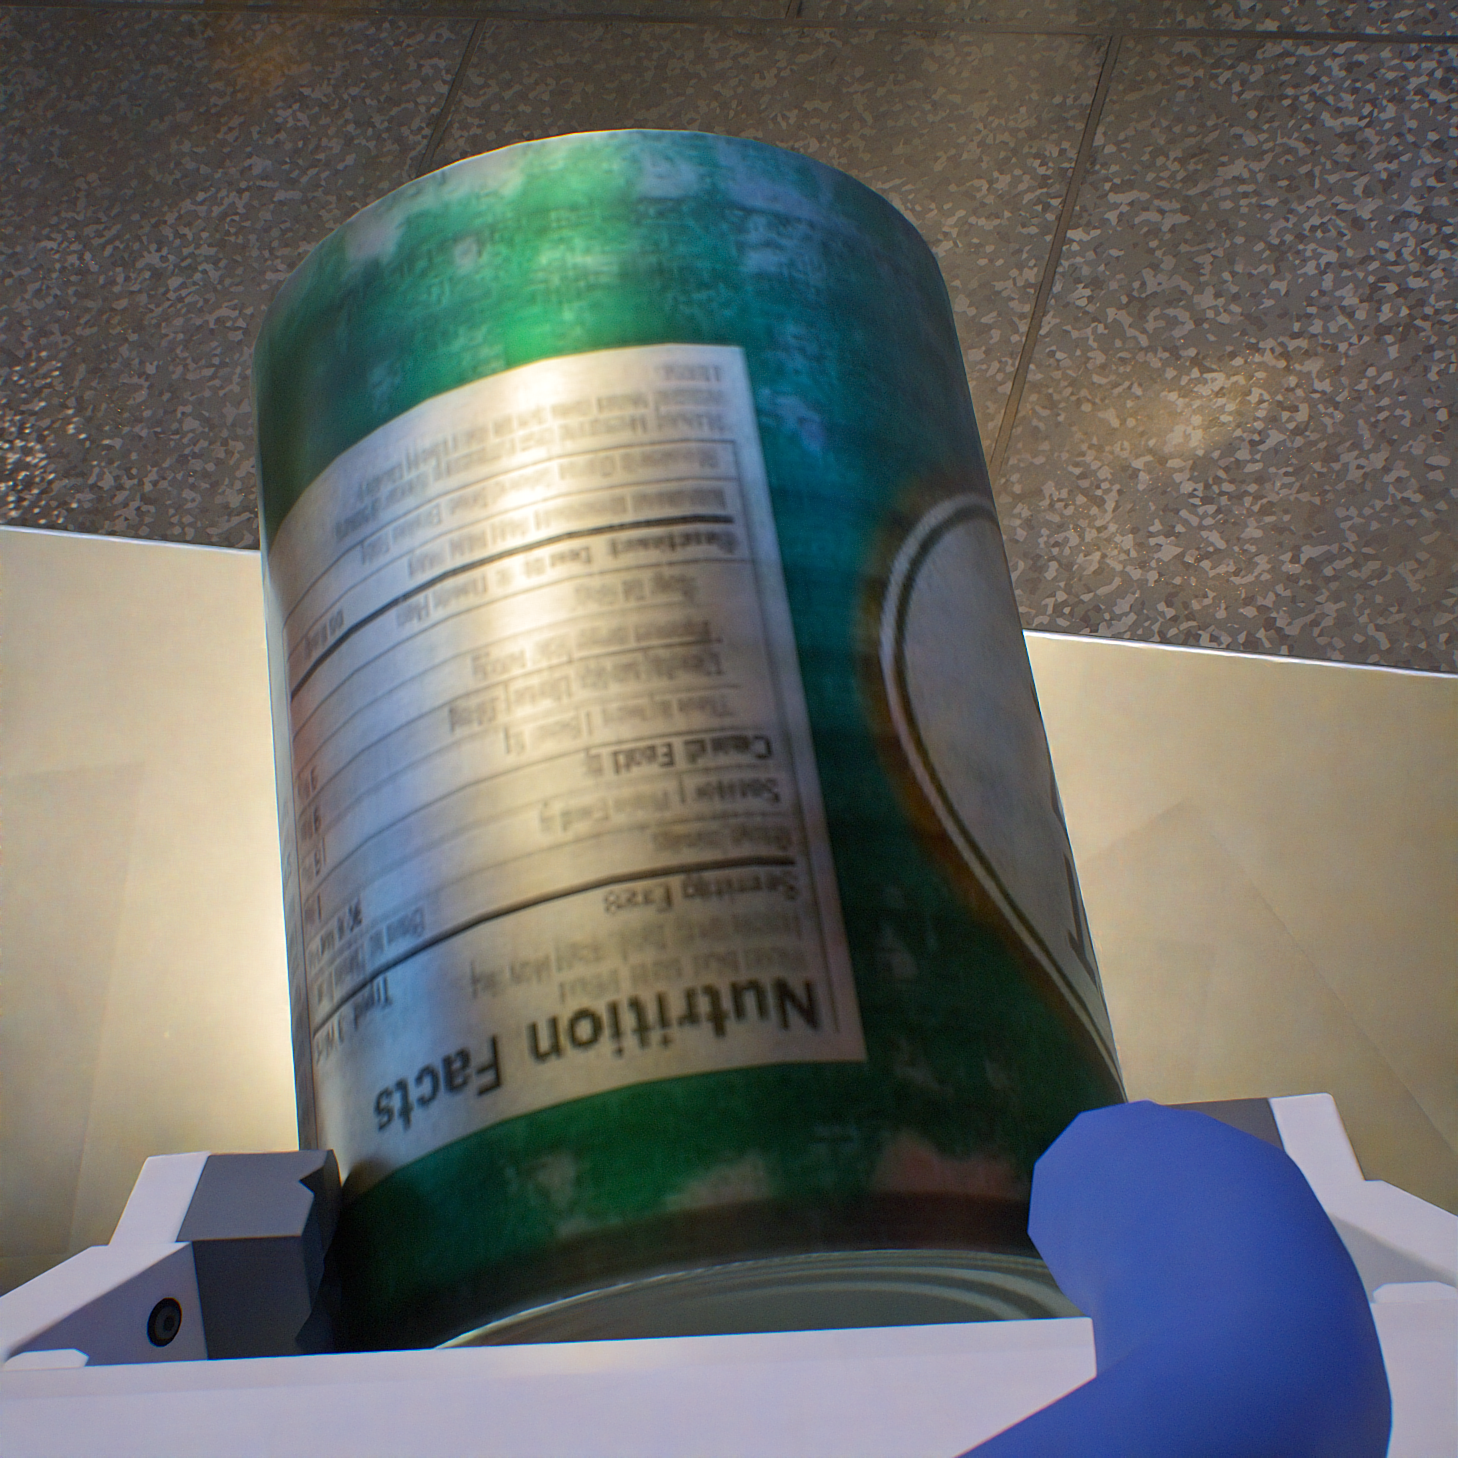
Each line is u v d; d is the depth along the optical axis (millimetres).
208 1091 562
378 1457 179
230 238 1831
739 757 244
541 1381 186
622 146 277
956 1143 230
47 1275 221
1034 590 1547
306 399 280
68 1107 569
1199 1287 68
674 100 1785
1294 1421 62
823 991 233
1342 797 527
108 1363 219
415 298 274
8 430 1803
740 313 269
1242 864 526
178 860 590
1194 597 1518
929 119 1723
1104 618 1527
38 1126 568
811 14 1789
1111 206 1656
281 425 284
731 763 243
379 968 246
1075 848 537
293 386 283
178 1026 571
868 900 239
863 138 1730
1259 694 542
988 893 247
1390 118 1632
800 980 234
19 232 1884
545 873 240
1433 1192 488
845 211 284
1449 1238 211
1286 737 536
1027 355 1622
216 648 613
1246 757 536
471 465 262
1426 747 527
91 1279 220
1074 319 1625
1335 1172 223
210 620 617
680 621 250
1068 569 1547
